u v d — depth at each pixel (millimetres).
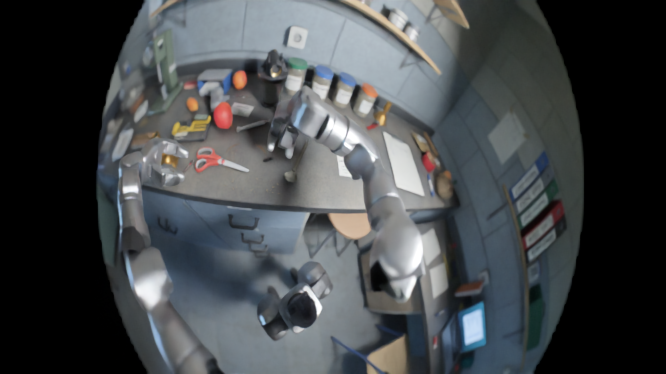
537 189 180
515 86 317
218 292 687
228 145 358
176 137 249
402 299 159
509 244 420
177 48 222
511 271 355
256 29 417
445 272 706
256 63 532
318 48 577
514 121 390
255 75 565
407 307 673
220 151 337
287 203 370
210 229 492
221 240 621
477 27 356
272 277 955
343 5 427
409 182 639
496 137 556
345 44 580
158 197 222
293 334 805
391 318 1136
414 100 877
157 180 112
